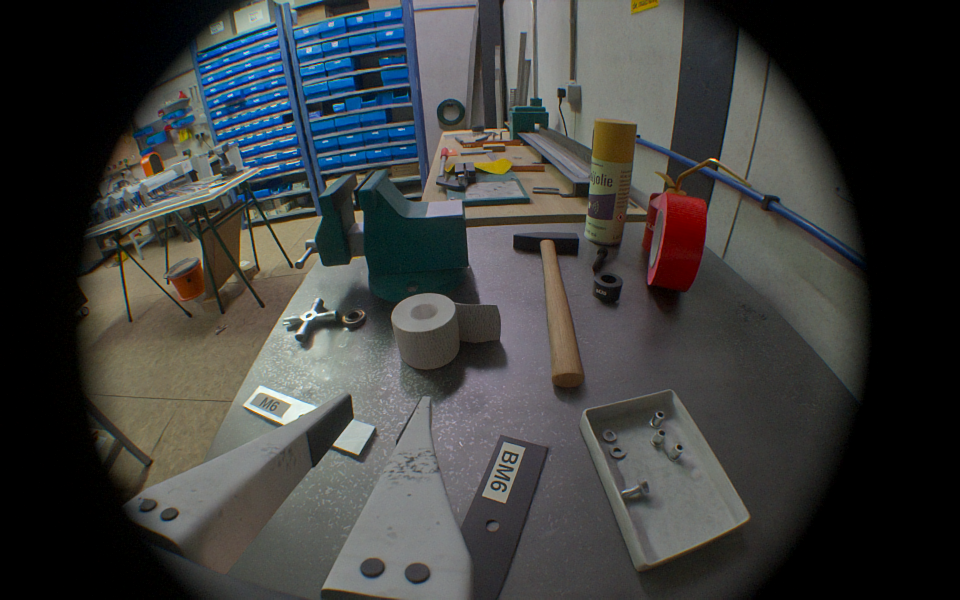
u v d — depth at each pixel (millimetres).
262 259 2655
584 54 1008
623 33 713
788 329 344
